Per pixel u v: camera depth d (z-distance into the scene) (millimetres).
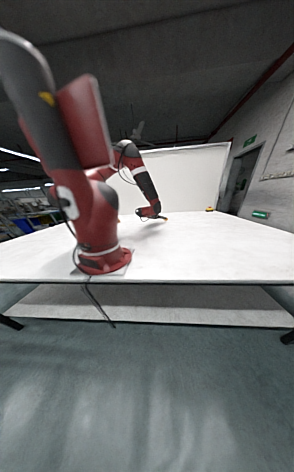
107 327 791
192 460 384
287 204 1681
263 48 1322
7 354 685
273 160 1842
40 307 775
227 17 1229
